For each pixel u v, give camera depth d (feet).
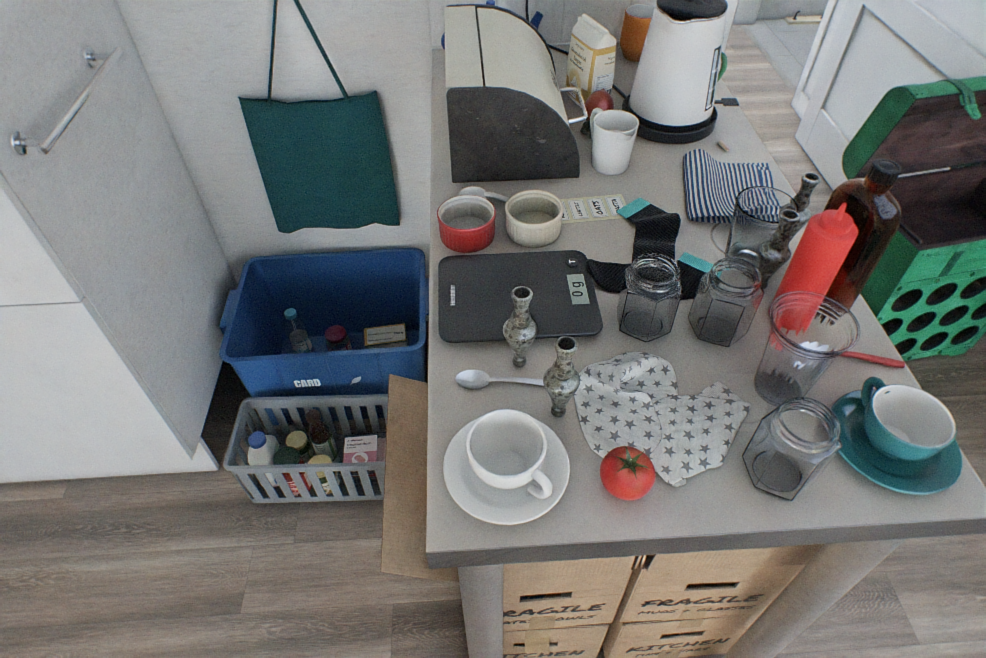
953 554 5.146
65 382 4.378
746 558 3.244
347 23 4.611
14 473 5.548
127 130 4.454
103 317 4.049
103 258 4.082
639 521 2.202
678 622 4.016
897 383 2.598
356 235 6.058
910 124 5.551
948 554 5.146
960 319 6.037
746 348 2.732
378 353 5.233
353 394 5.731
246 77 4.860
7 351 4.113
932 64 6.643
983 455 5.762
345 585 5.014
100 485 5.624
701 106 3.721
